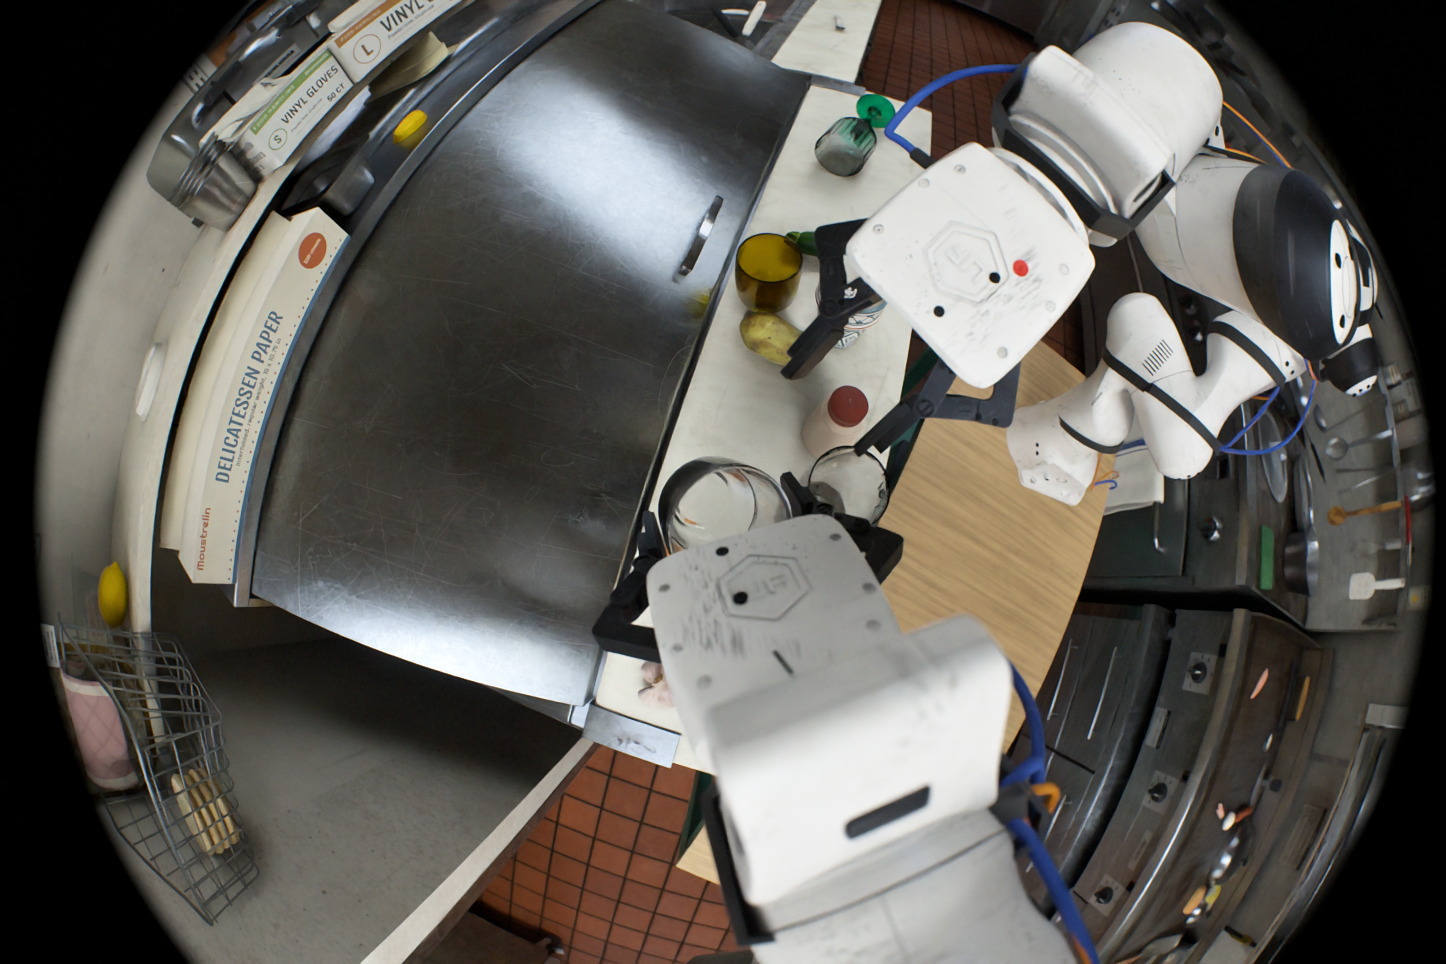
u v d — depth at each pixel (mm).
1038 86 81
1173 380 330
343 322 318
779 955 74
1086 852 708
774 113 539
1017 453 685
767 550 201
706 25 724
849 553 193
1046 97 84
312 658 599
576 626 453
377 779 426
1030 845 82
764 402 510
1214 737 439
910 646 80
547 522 438
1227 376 262
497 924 1229
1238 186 54
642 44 429
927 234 164
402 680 748
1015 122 118
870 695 73
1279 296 58
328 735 438
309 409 309
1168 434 350
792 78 553
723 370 514
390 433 358
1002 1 1526
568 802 1315
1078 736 907
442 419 383
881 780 73
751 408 509
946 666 75
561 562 445
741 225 526
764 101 530
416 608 375
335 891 199
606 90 419
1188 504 737
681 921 1252
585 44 390
